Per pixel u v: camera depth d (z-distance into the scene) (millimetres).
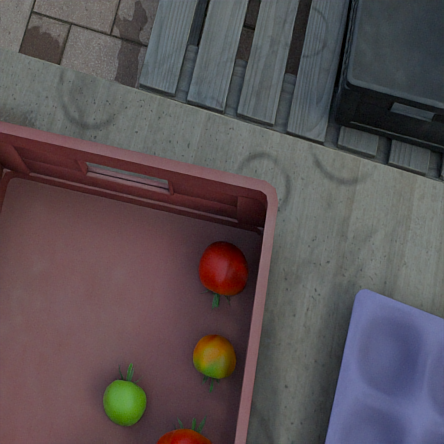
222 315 663
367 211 697
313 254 687
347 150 1458
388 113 1356
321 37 1502
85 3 1685
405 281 680
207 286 636
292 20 1513
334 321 671
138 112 724
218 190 599
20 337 659
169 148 714
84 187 675
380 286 679
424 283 679
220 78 1480
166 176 596
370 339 658
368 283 679
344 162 710
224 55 1493
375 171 707
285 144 715
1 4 1685
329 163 709
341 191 702
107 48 1656
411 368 645
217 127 720
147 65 1489
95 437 636
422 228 693
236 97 1490
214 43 1500
